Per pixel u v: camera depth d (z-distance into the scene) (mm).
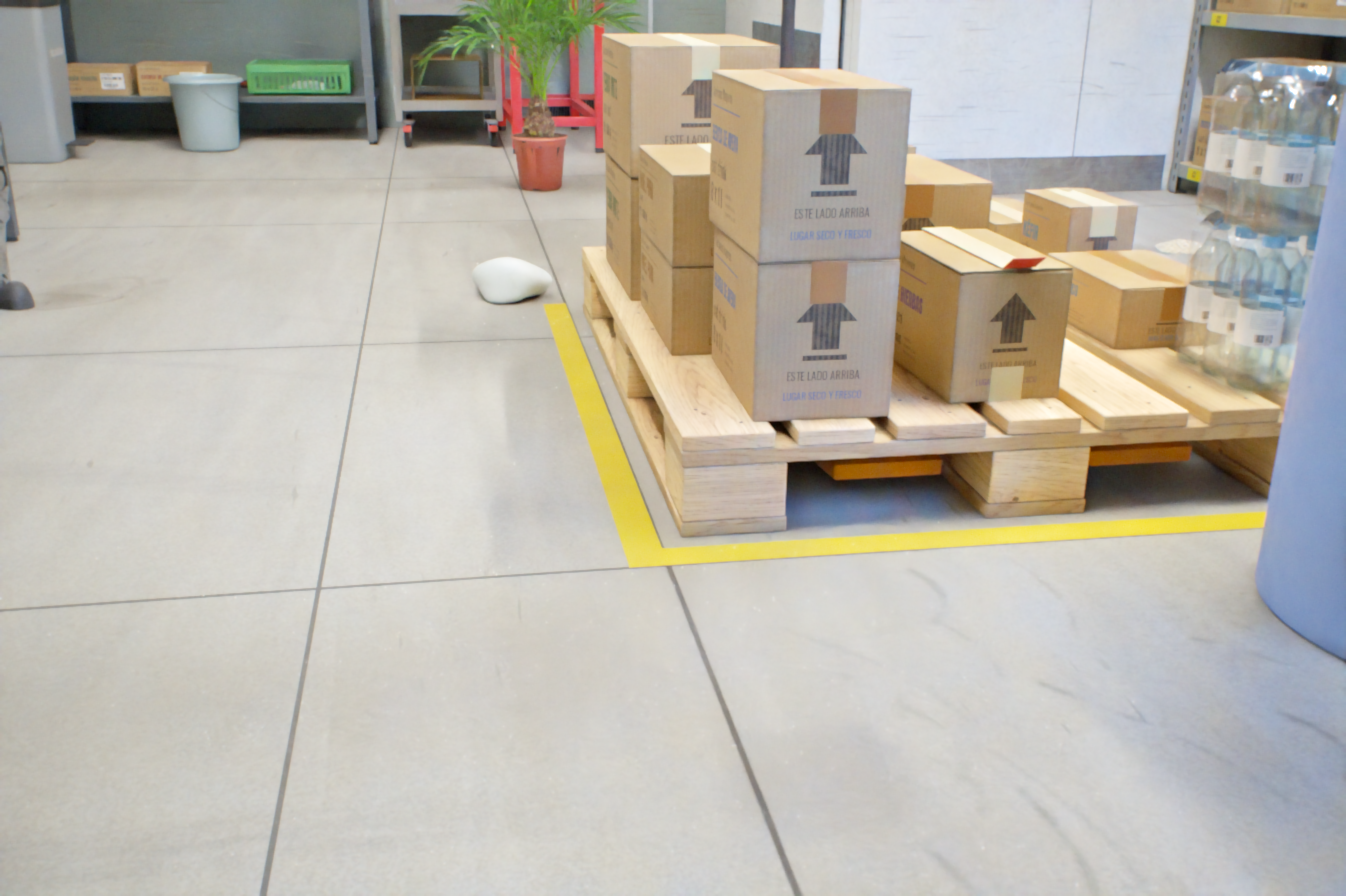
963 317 1781
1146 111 4338
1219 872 1113
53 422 2137
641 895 1074
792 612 1541
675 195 1942
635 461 2000
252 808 1179
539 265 3275
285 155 5004
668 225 1992
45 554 1671
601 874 1098
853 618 1529
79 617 1514
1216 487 1927
